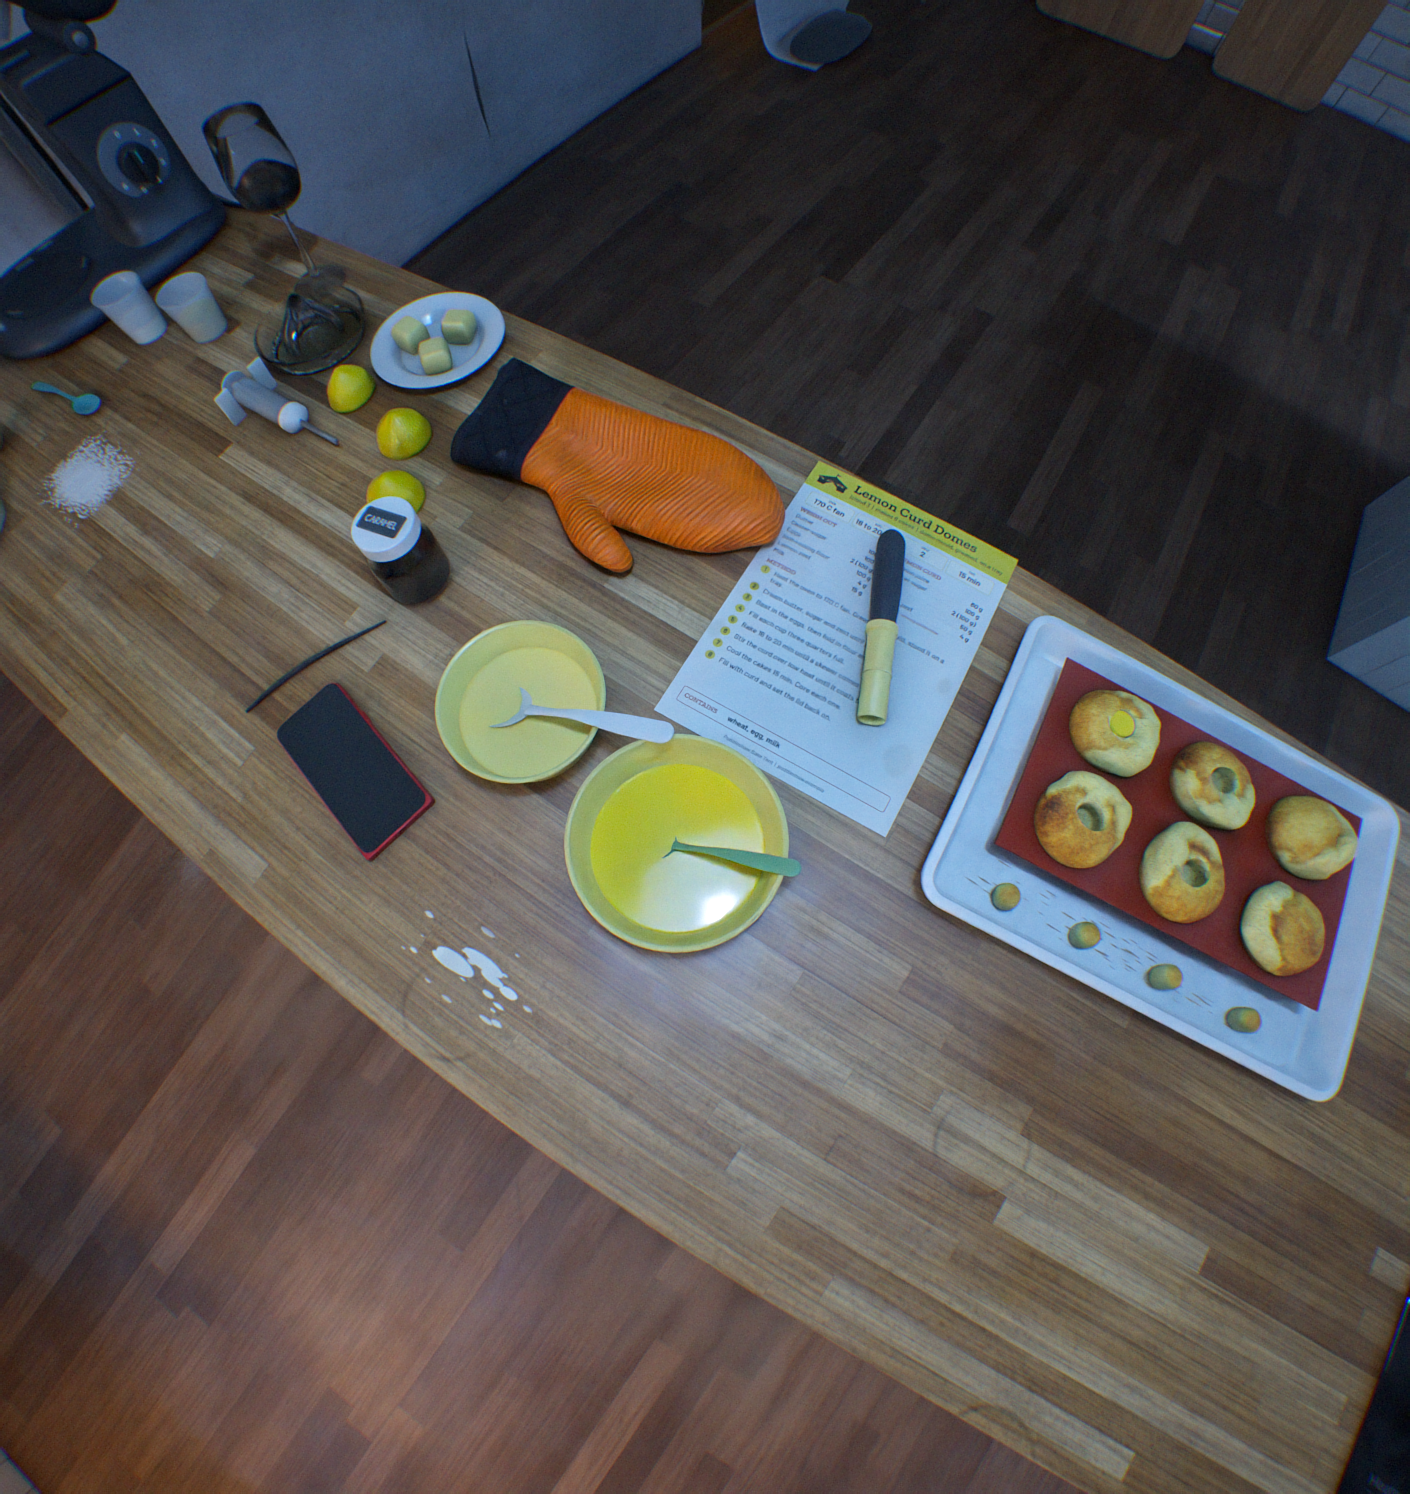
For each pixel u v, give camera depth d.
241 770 0.564
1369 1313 0.428
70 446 0.683
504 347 0.714
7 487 0.667
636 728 0.501
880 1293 0.444
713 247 2.050
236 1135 1.261
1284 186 2.274
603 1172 0.471
